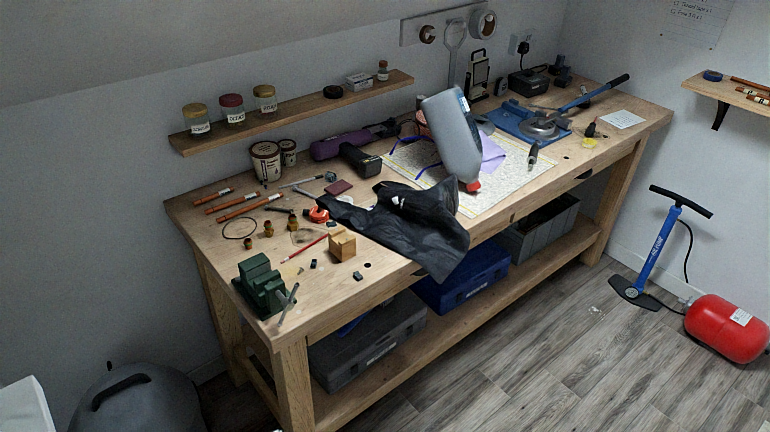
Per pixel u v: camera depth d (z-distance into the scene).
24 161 1.143
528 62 2.254
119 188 1.319
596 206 2.499
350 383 1.641
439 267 1.244
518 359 2.029
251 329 1.802
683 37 1.907
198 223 1.341
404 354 1.738
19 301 1.296
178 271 1.575
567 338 2.120
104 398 1.345
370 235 1.307
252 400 1.849
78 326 1.443
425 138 1.634
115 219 1.354
